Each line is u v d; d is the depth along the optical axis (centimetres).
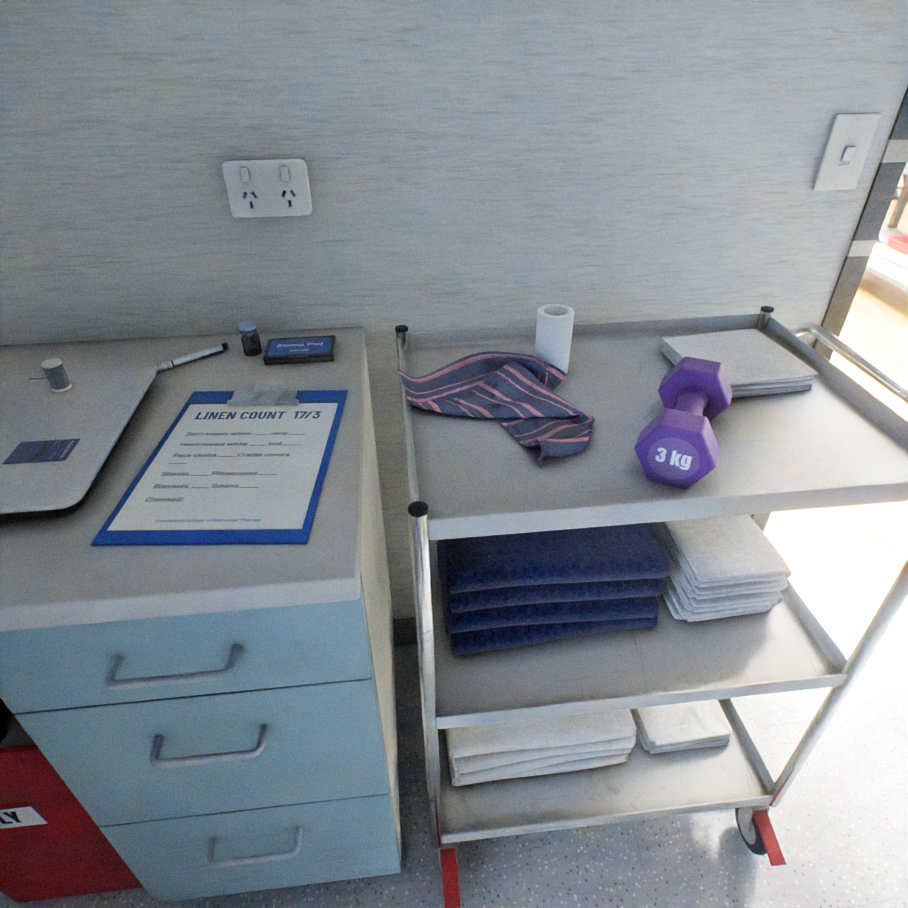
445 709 91.0
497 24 86.1
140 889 117.2
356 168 94.8
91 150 89.7
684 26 88.6
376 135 92.5
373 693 76.6
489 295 109.1
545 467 76.8
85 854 105.6
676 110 94.9
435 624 103.6
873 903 114.2
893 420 82.0
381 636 97.2
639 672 95.7
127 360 99.6
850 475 74.9
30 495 67.4
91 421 79.6
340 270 103.7
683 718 125.8
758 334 100.7
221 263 100.9
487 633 97.6
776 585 101.0
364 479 82.8
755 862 119.9
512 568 91.5
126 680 64.9
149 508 69.2
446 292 107.9
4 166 89.7
